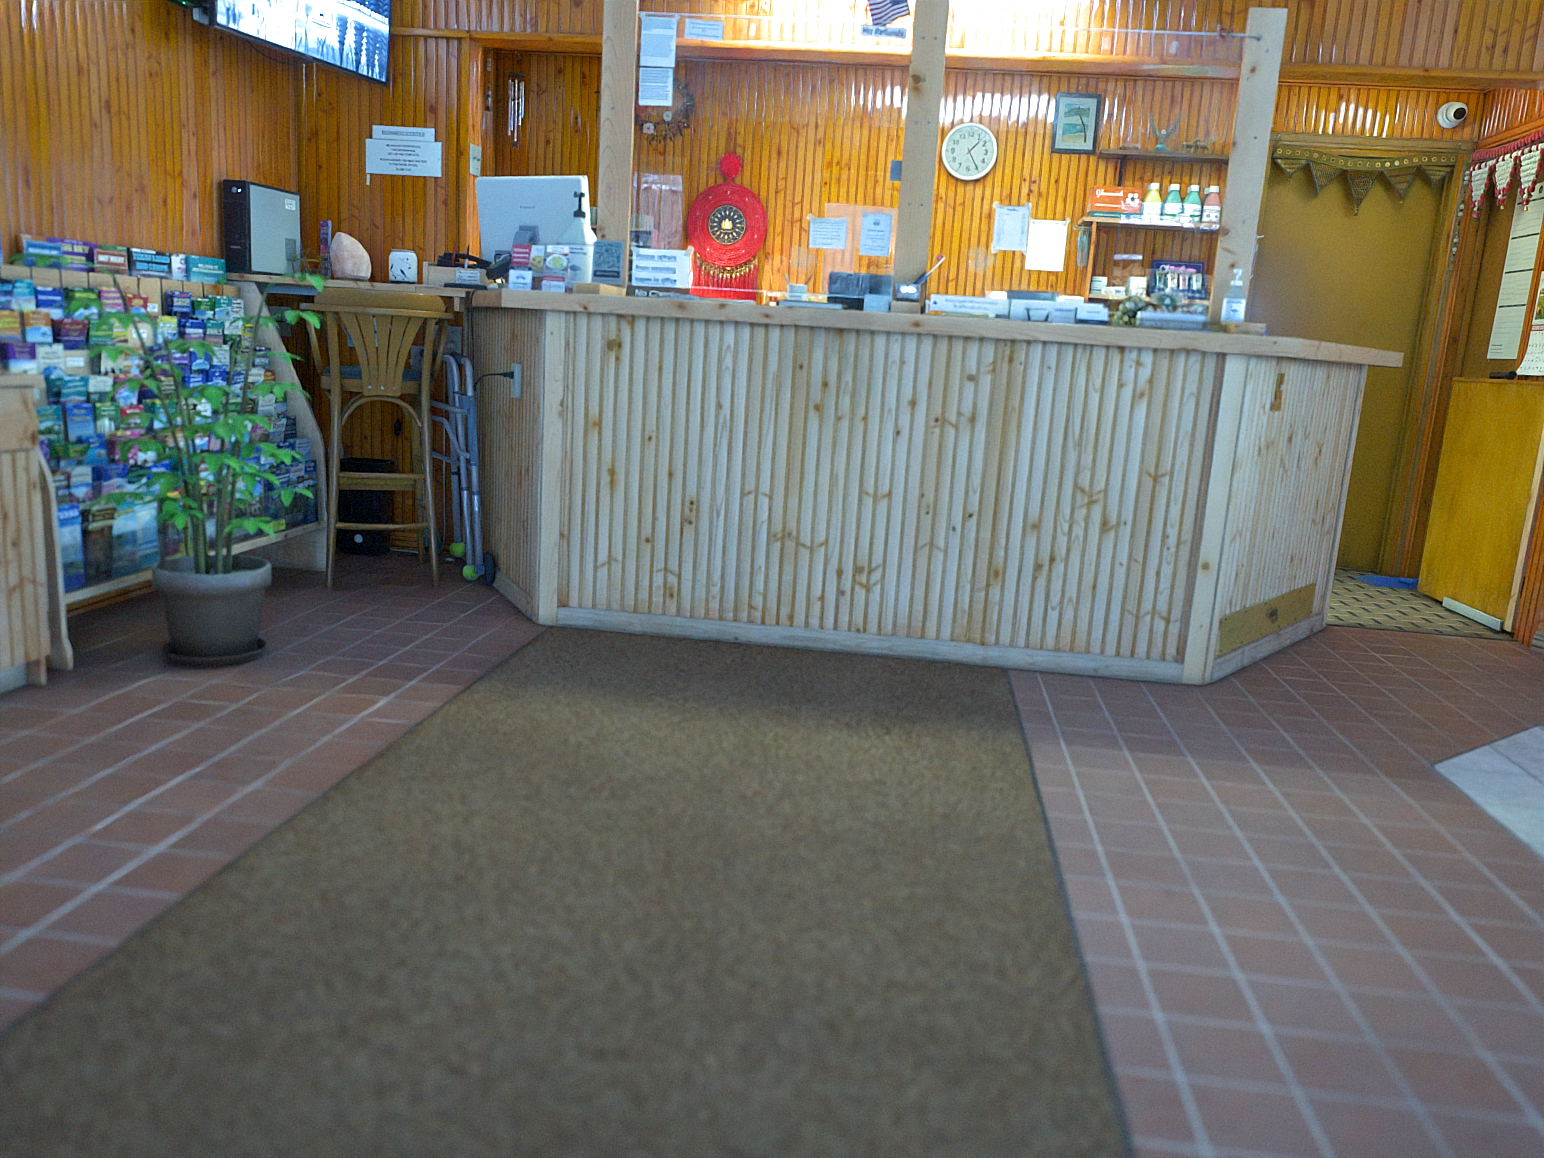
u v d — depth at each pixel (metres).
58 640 3.152
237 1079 1.525
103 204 3.703
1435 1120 1.616
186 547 3.724
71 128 3.541
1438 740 3.333
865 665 3.692
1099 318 3.585
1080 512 3.694
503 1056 1.609
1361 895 2.303
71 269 3.557
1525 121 5.184
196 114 4.125
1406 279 5.869
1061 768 2.906
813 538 3.813
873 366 3.682
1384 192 5.805
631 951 1.903
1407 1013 1.884
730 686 3.378
